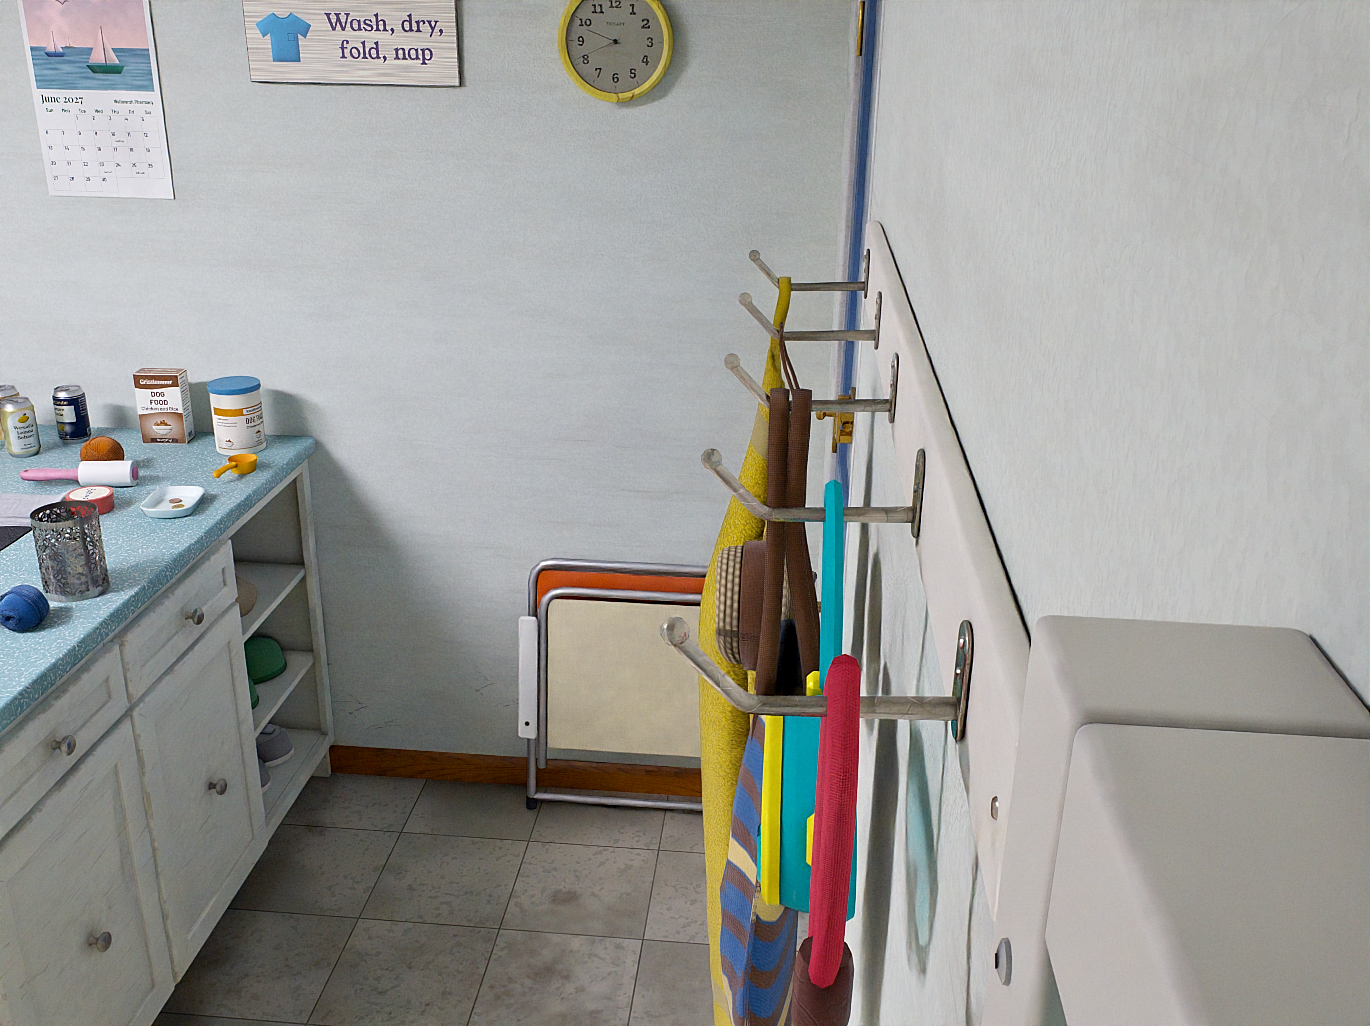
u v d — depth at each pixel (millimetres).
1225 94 264
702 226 2645
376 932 2661
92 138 2690
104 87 2648
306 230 2725
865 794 1152
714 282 2685
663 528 2899
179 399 2773
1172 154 299
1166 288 299
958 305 670
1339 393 203
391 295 2760
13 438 2686
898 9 1207
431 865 2871
